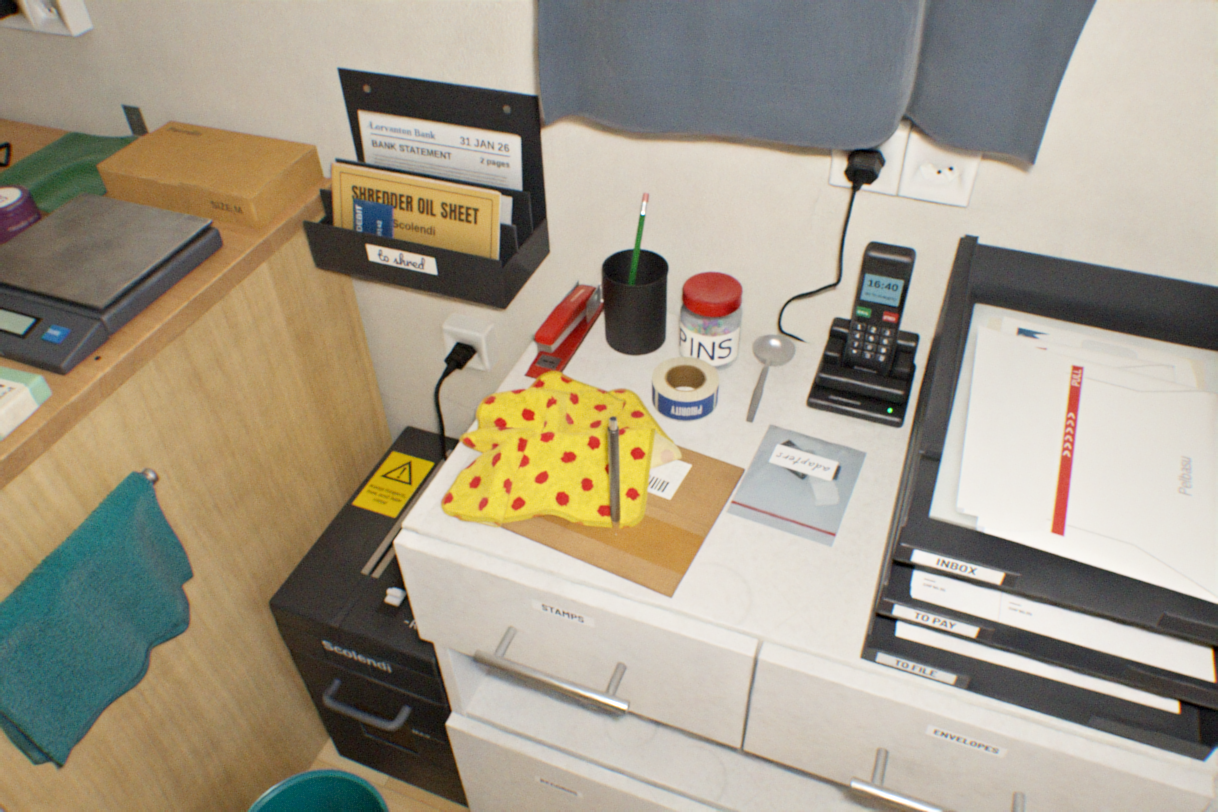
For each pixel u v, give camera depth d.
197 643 1.124
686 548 0.826
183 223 1.004
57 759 0.842
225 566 1.142
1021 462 0.689
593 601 0.795
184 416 1.015
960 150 0.824
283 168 1.081
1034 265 0.833
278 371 1.153
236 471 1.121
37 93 1.282
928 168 0.851
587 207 1.058
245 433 1.120
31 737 0.813
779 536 0.839
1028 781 0.722
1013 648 0.664
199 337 1.009
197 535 1.080
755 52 0.670
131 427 0.946
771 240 0.996
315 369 1.226
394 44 1.013
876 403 0.944
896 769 0.781
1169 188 0.808
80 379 0.873
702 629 0.771
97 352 0.904
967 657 0.733
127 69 1.188
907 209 0.915
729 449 0.923
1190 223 0.820
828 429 0.940
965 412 0.751
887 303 0.897
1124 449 0.699
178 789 1.153
